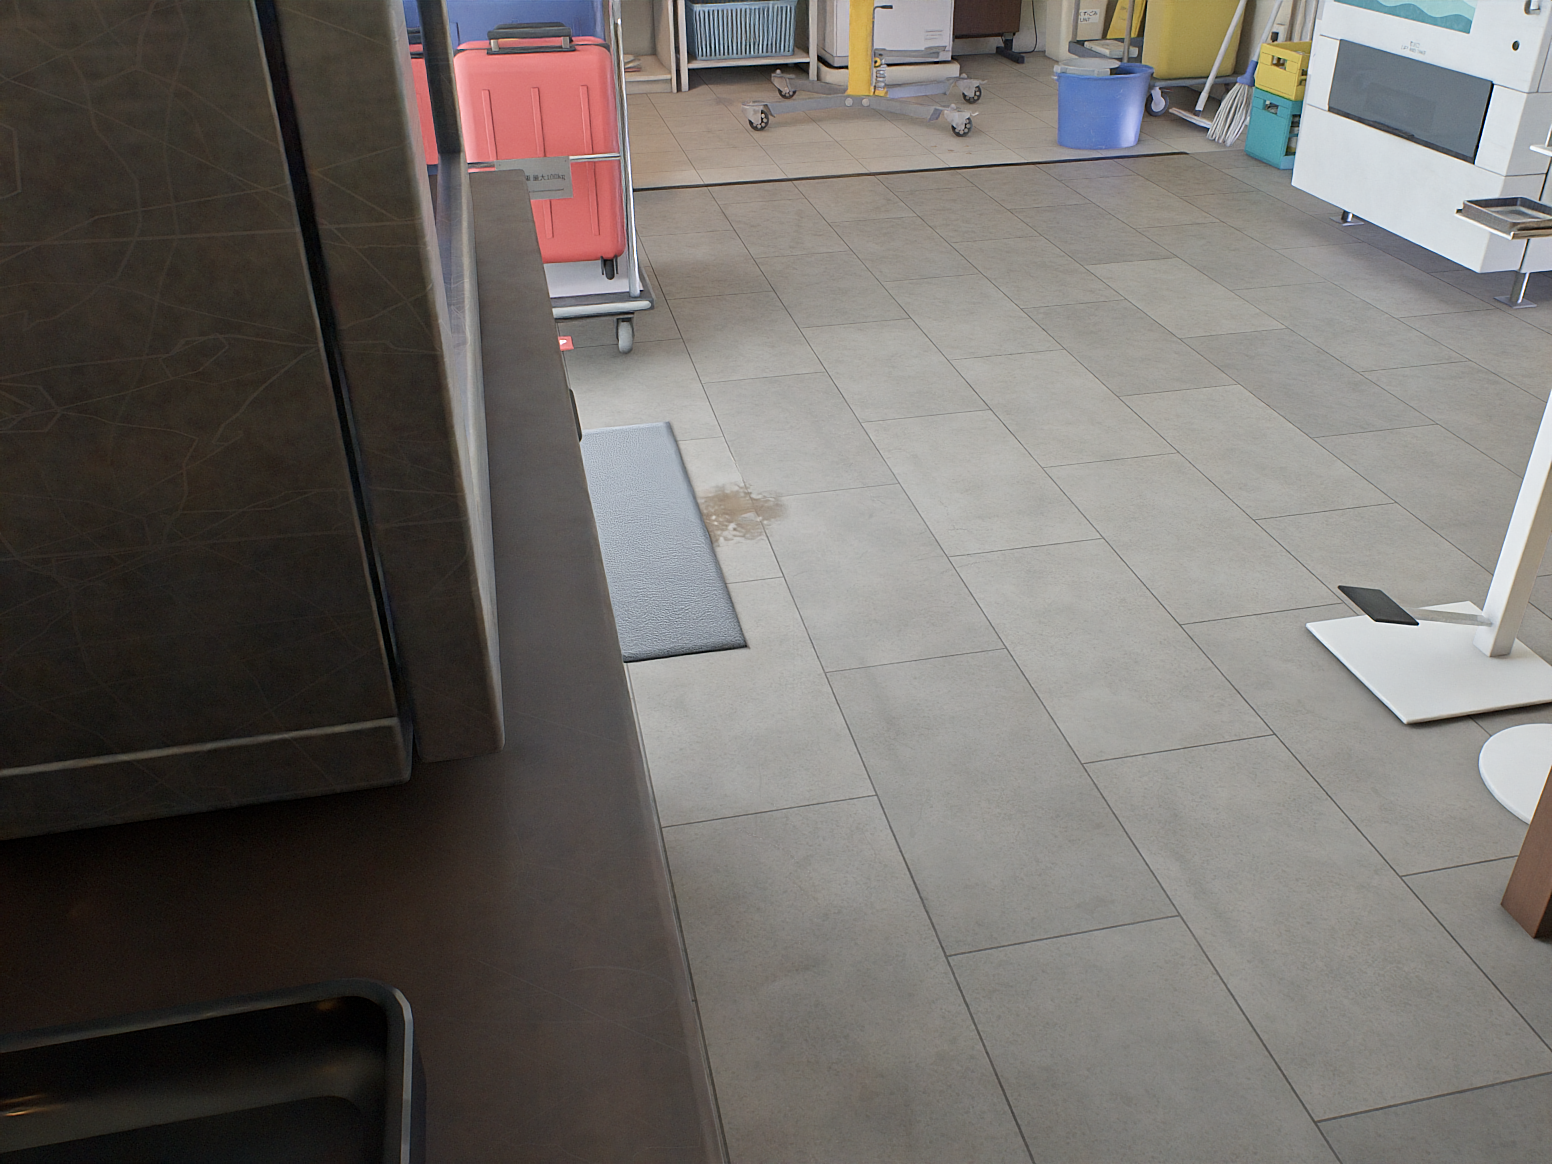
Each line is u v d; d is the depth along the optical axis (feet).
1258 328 10.942
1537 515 6.323
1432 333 10.794
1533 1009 4.880
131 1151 0.698
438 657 0.871
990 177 15.218
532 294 1.920
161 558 0.793
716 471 8.794
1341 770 6.068
